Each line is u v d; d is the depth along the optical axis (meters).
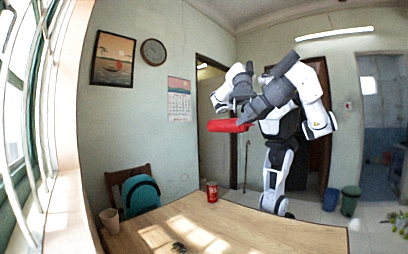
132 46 1.030
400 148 1.091
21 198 0.127
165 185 1.271
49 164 0.284
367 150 2.365
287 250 0.357
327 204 1.296
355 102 1.263
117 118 0.973
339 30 1.287
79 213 0.189
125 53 0.990
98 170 0.839
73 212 0.185
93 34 0.791
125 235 0.449
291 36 1.763
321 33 1.467
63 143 0.395
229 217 0.613
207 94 2.632
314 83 0.326
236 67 0.661
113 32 0.909
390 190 1.033
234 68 0.675
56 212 0.164
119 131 0.982
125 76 1.002
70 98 0.420
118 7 0.906
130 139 1.047
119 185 0.908
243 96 0.571
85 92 0.790
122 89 1.002
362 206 1.090
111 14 0.872
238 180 2.333
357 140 1.248
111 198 0.825
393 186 1.052
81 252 0.106
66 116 0.408
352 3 1.046
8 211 0.068
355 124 1.270
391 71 1.785
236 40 2.400
